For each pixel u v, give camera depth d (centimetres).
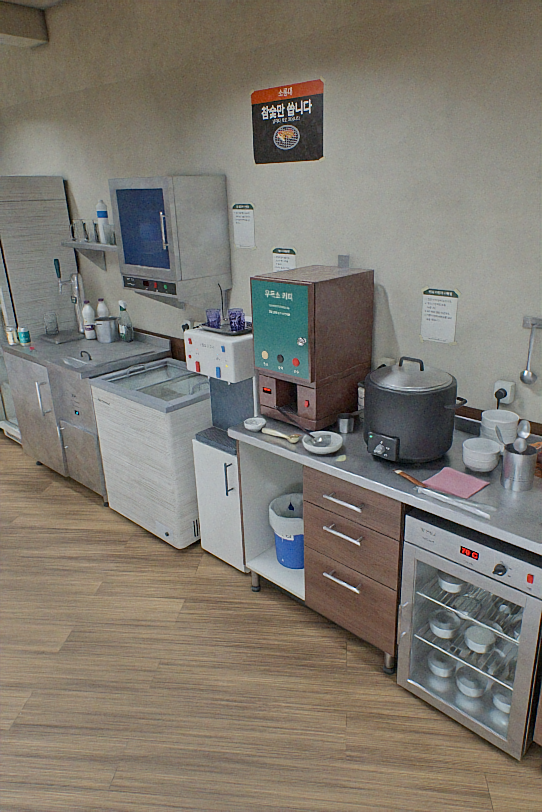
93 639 250.0
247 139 273.1
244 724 208.6
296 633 249.2
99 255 383.3
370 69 222.3
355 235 247.0
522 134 192.7
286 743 201.3
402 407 198.5
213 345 251.6
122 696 221.8
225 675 229.3
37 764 197.8
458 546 183.0
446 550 186.7
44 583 286.6
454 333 228.3
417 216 225.5
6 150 434.6
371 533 208.3
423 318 235.7
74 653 243.0
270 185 271.3
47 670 235.1
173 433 280.1
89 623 259.2
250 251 292.1
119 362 332.9
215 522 289.3
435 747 198.7
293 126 253.3
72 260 404.2
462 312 223.8
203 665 234.4
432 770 191.2
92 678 230.4
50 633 254.4
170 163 314.8
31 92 388.8
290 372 231.3
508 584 174.7
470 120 202.6
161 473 292.4
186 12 277.3
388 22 212.9
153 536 321.5
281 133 258.7
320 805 181.6
